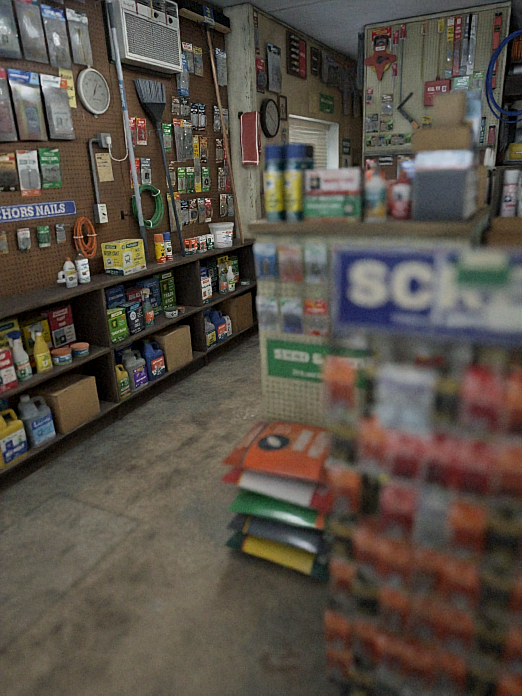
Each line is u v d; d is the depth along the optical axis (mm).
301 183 1846
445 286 956
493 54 4514
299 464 1809
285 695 1519
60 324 3022
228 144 4585
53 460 2870
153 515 2363
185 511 2381
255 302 4992
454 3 4411
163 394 3679
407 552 1084
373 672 1576
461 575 1014
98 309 3088
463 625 1099
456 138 1575
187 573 2007
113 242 3273
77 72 3012
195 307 4023
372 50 4998
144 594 1914
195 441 3006
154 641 1717
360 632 1257
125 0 3110
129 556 2112
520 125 6479
